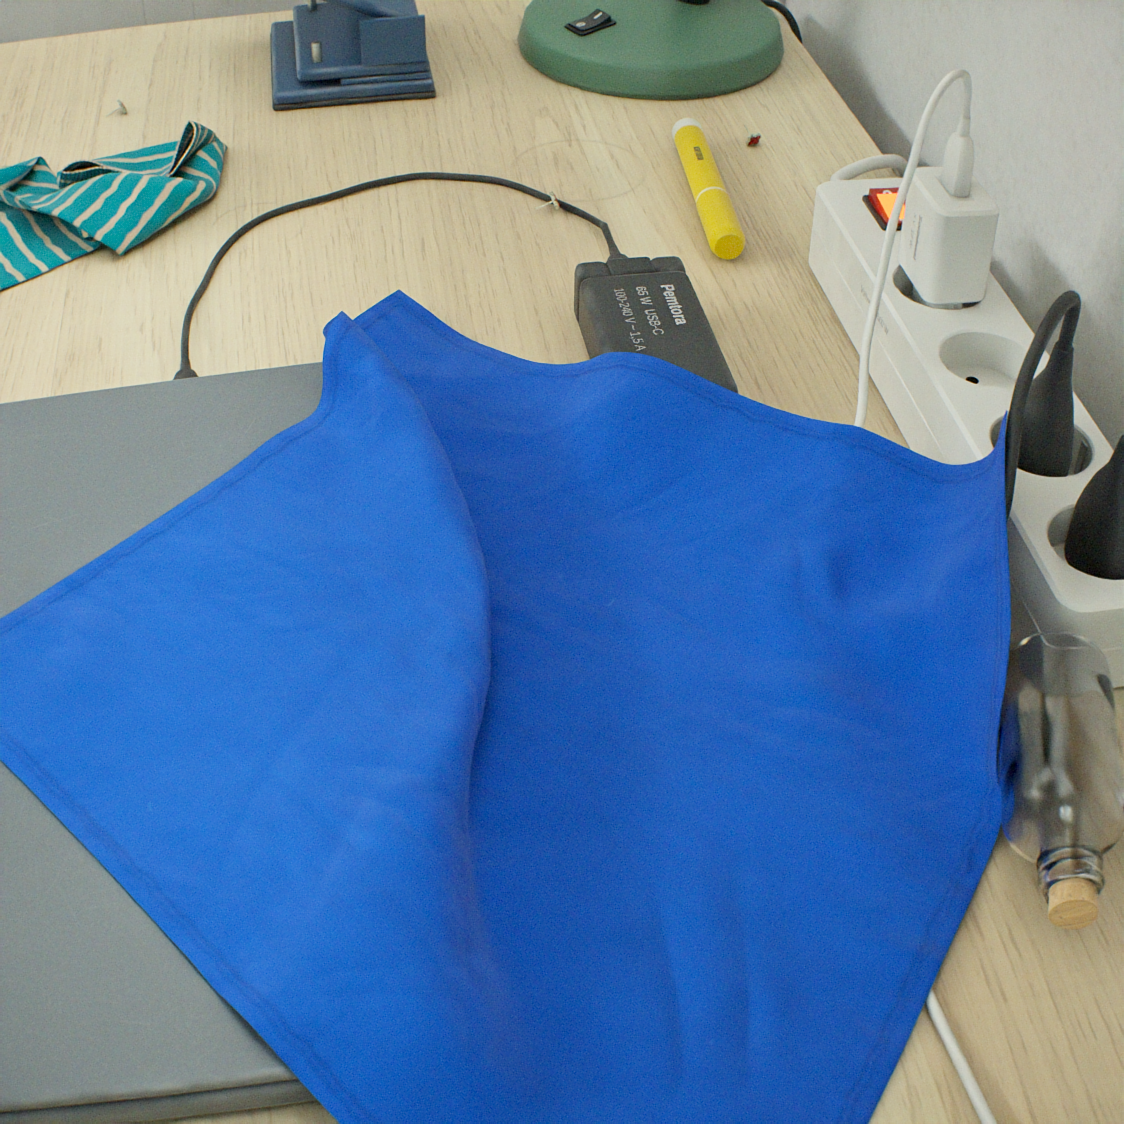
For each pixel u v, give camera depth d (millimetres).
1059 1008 439
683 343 640
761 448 604
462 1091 404
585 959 452
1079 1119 410
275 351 682
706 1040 432
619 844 484
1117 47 631
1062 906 438
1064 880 443
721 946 456
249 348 684
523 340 690
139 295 717
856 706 525
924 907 462
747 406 612
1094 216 677
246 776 474
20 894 439
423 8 975
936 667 528
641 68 864
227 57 920
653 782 503
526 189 786
